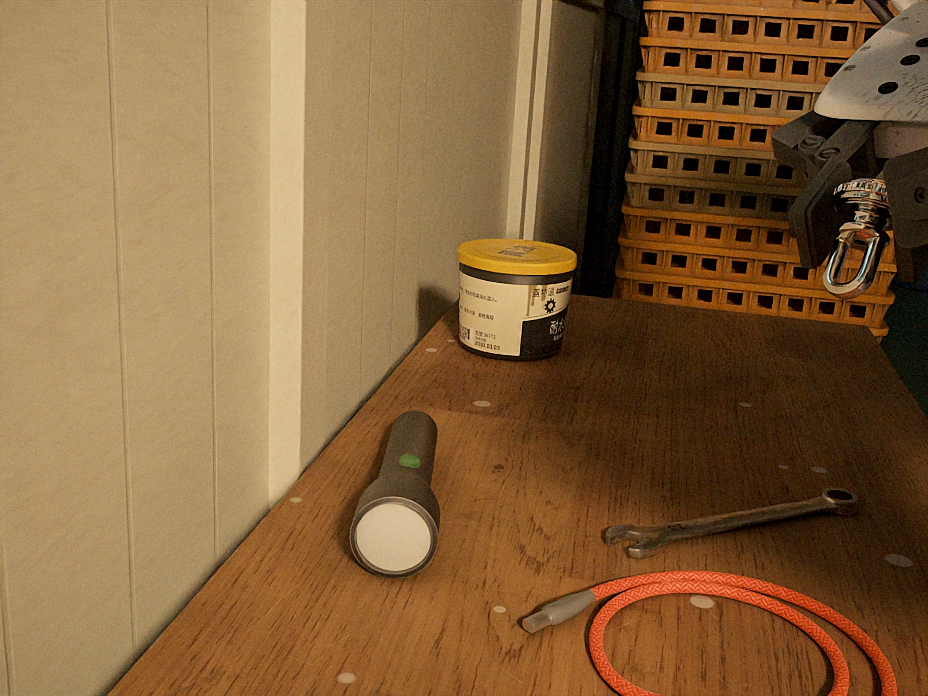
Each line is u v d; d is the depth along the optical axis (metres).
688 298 2.272
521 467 0.656
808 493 0.644
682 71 2.146
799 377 0.872
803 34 2.414
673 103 2.168
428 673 0.441
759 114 2.142
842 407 0.805
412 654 0.454
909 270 0.402
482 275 0.849
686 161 2.533
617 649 0.467
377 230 0.909
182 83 0.520
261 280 0.655
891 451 0.722
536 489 0.626
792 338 0.989
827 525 0.603
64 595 0.466
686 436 0.725
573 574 0.530
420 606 0.492
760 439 0.728
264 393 0.683
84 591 0.483
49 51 0.408
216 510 0.626
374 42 0.835
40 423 0.432
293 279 0.666
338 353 0.836
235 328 0.623
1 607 0.420
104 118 0.453
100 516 0.490
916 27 0.481
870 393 0.842
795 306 2.358
